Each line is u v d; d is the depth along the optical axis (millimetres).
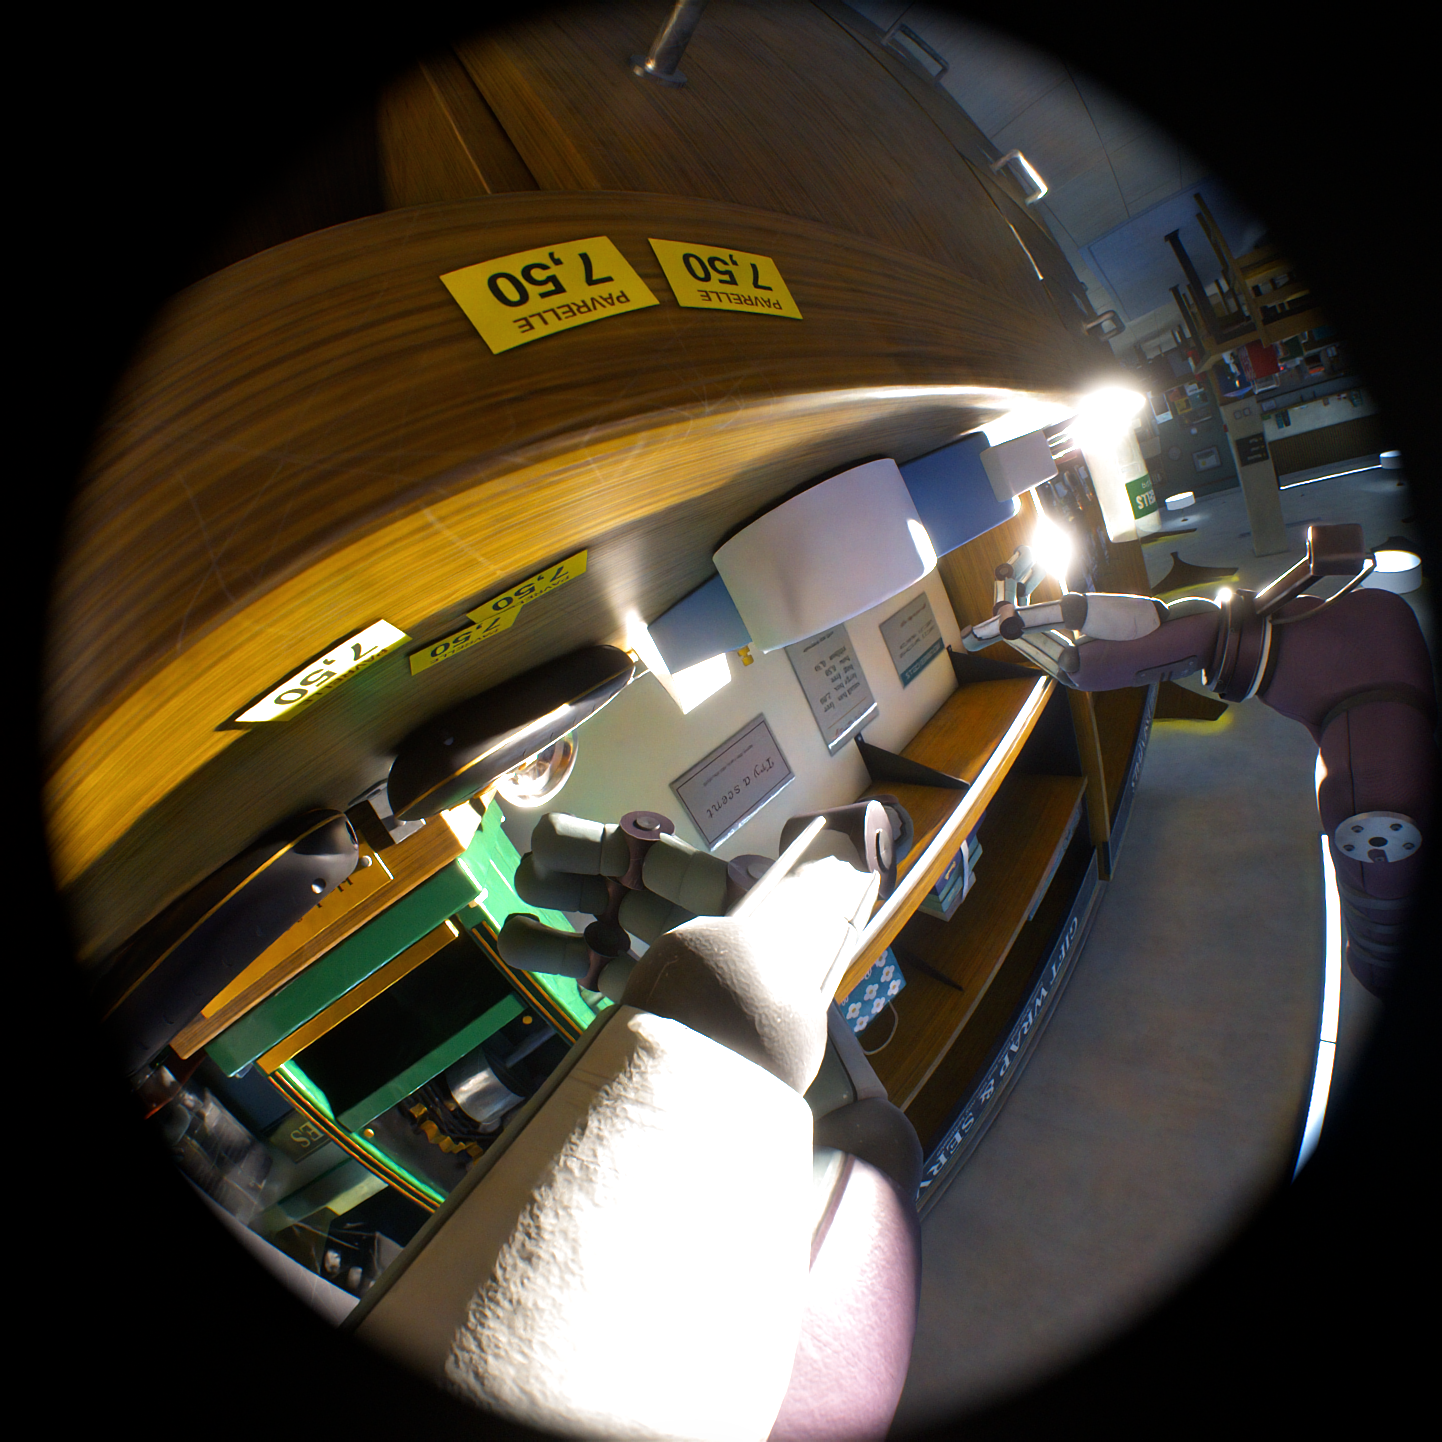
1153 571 4279
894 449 107
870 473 100
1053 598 788
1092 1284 487
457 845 201
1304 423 3133
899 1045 602
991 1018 835
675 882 89
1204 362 1459
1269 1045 667
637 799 582
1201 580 3361
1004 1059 682
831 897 54
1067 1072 1122
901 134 132
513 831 497
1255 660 141
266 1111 275
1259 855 1187
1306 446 3280
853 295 55
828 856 60
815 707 746
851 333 54
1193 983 1047
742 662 676
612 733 568
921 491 141
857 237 58
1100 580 1695
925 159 140
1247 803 1411
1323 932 734
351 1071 200
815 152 86
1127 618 188
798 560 105
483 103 50
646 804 589
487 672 104
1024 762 1017
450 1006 241
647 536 74
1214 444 4711
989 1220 832
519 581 57
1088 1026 1215
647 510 60
